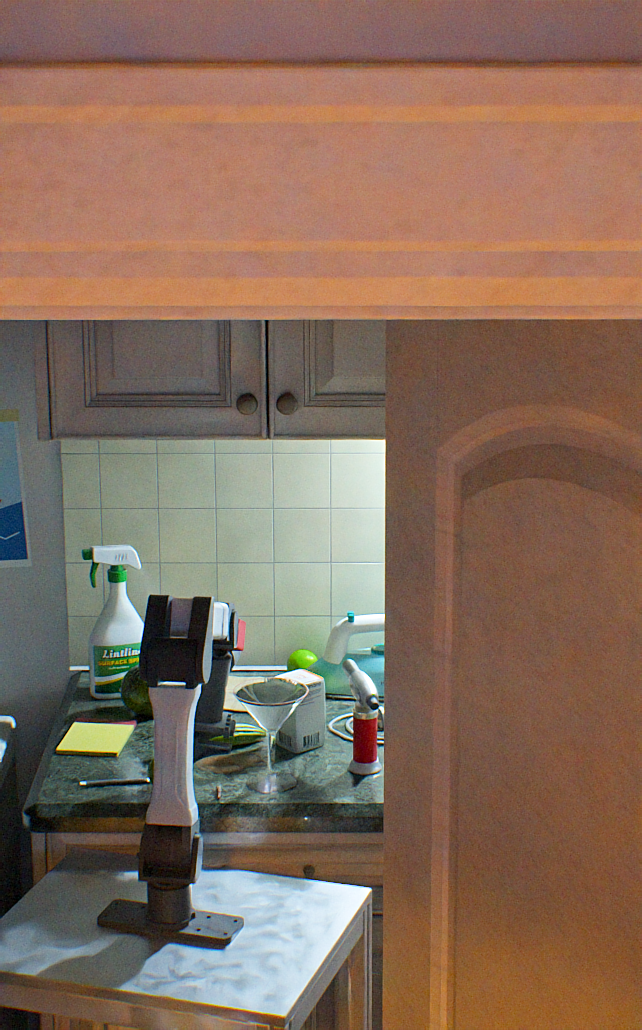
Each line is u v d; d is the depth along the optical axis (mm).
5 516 3640
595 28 761
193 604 2899
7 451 3607
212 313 790
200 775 3255
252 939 2882
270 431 3239
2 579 3674
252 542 3646
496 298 779
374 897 3206
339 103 746
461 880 1694
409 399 1702
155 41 762
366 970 3040
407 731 1780
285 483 3616
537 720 1515
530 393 1470
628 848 1389
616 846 1406
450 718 1703
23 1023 3753
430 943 1774
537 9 759
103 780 3219
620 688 1378
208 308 789
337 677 3570
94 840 3182
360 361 3211
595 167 757
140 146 754
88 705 3547
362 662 3565
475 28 761
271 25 761
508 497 1529
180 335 3199
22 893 3841
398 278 772
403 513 1740
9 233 764
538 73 743
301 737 3336
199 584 3667
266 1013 2686
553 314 790
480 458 1593
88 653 3702
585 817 1450
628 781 1379
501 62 764
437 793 1731
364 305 781
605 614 1389
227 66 745
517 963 1595
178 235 765
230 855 3197
